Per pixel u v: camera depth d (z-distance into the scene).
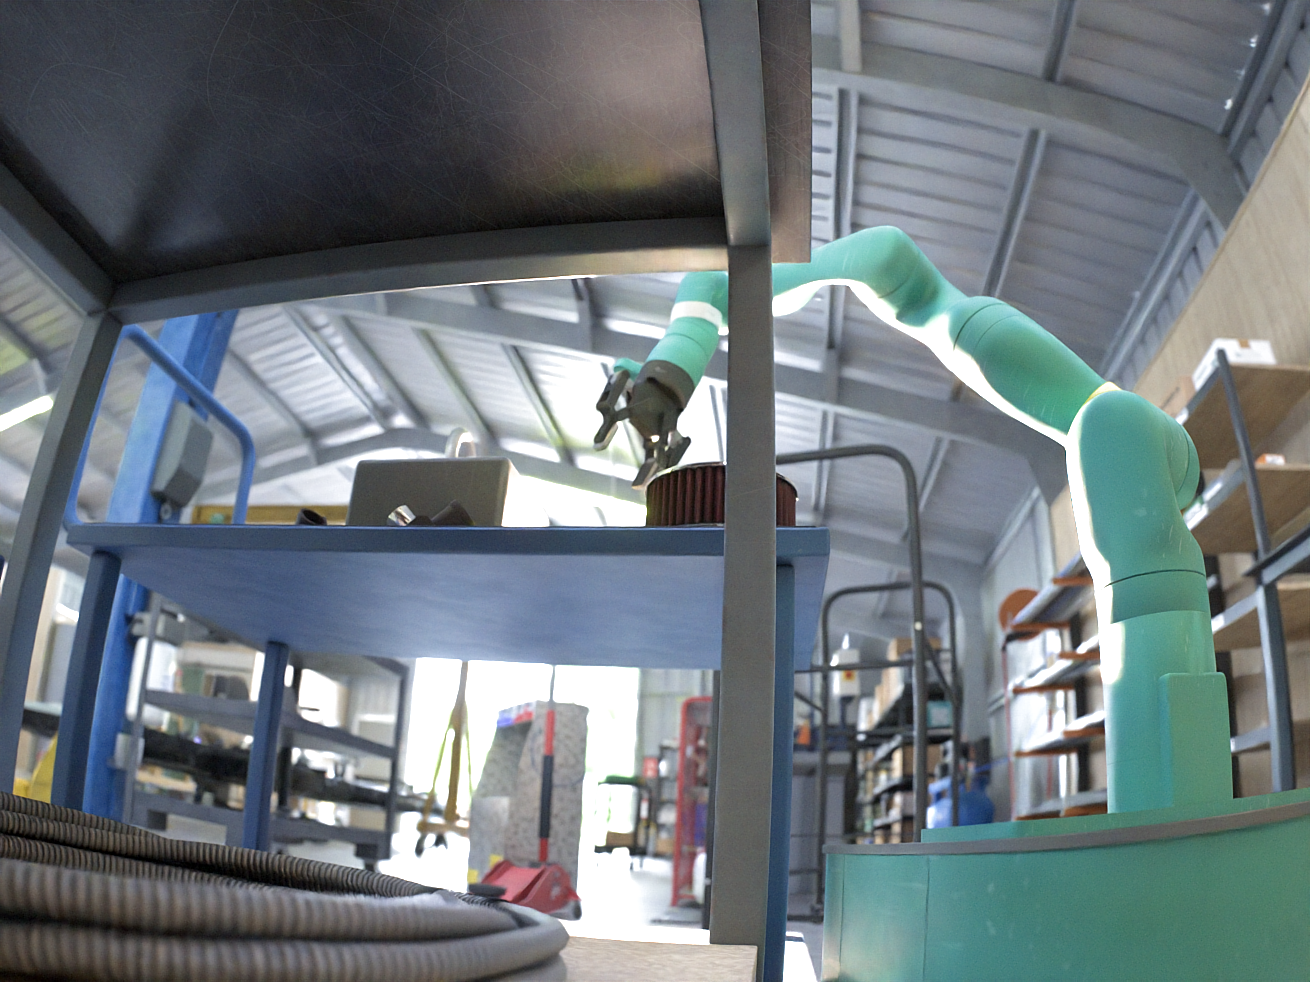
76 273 0.837
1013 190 3.903
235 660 11.911
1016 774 6.803
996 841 0.370
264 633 1.305
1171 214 3.636
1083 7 2.815
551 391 8.030
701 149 0.727
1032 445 5.661
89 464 8.921
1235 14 2.472
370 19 0.587
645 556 0.829
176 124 0.678
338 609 1.107
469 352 7.778
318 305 7.004
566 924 1.141
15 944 0.170
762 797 0.603
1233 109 2.826
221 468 9.932
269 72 0.631
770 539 0.678
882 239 0.927
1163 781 0.498
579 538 0.841
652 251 0.807
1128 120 3.040
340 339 8.335
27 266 5.996
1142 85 3.036
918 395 5.926
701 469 0.889
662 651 1.208
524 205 0.808
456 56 0.629
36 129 0.653
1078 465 0.634
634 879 5.910
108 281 0.897
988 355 0.763
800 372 6.116
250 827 1.244
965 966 0.367
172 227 0.822
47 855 0.408
